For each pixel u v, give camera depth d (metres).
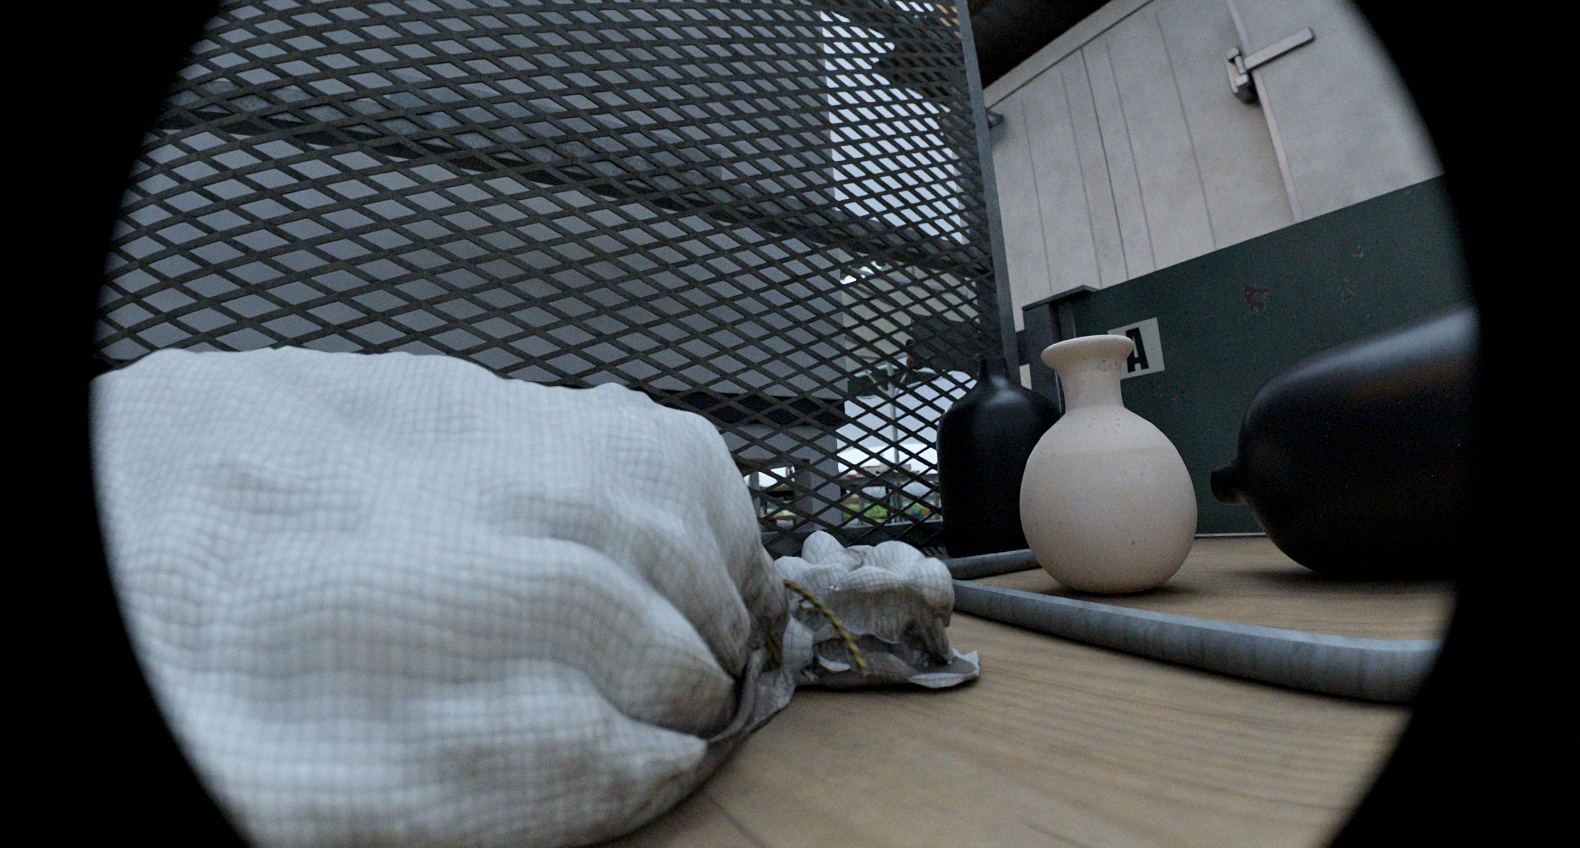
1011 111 2.429
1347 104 1.332
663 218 0.560
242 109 0.385
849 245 0.707
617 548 0.118
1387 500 0.238
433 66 0.627
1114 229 2.035
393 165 0.442
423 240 0.446
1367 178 1.307
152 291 0.344
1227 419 0.596
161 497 0.083
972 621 0.288
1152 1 1.892
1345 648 0.132
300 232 0.540
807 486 0.811
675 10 0.607
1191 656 0.176
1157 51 1.886
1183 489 0.307
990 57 2.593
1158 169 1.897
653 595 0.121
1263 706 0.139
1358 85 1.299
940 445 0.600
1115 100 2.028
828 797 0.118
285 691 0.076
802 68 0.685
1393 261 0.465
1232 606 0.264
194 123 0.367
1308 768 0.101
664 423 0.161
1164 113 1.874
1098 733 0.138
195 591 0.076
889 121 0.747
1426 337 0.231
